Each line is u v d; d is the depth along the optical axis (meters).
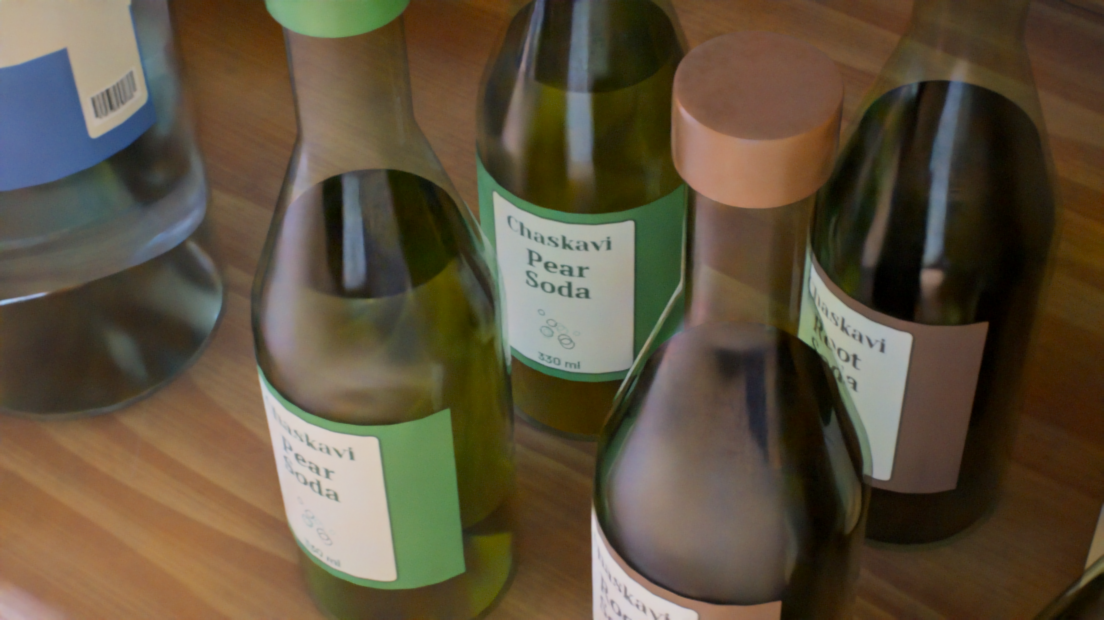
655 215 0.494
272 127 0.653
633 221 0.492
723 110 0.341
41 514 0.545
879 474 0.502
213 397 0.572
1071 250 0.604
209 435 0.563
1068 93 0.654
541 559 0.530
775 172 0.341
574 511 0.540
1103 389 0.565
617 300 0.511
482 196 0.512
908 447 0.492
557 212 0.490
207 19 0.694
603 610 0.442
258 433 0.563
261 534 0.538
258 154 0.644
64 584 0.528
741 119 0.339
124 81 0.496
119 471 0.554
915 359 0.469
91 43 0.480
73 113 0.488
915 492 0.504
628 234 0.495
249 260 0.611
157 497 0.548
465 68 0.671
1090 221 0.612
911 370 0.472
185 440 0.562
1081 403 0.562
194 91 0.667
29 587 0.528
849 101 0.654
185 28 0.690
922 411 0.481
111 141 0.502
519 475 0.549
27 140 0.487
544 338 0.525
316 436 0.451
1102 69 0.662
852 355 0.478
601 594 0.439
